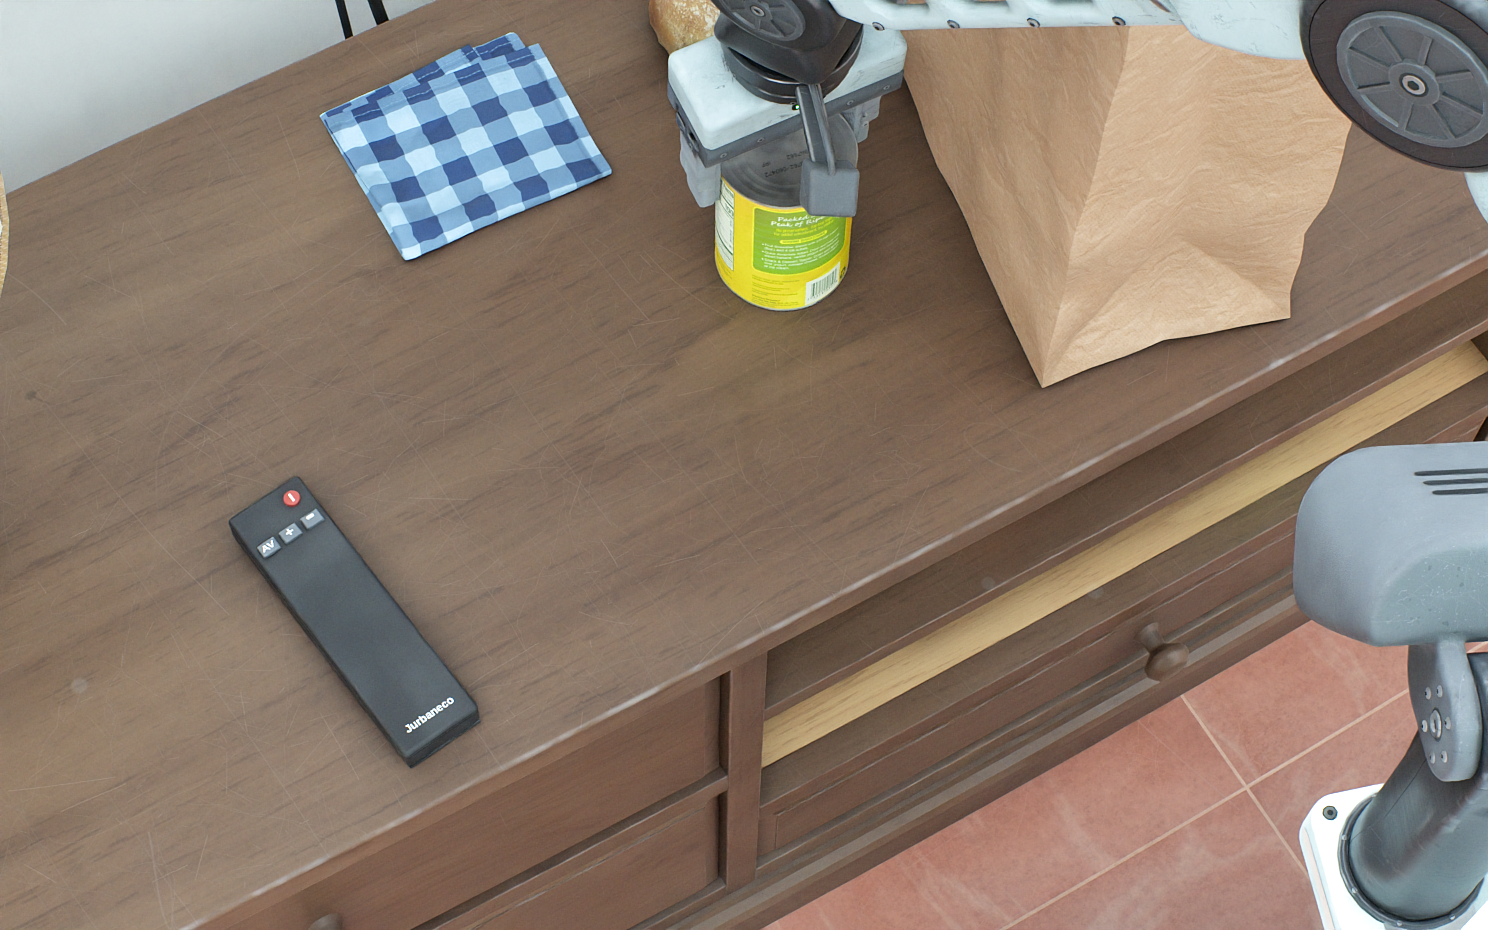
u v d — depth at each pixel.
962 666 1.586
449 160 1.375
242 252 1.350
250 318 1.329
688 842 1.523
